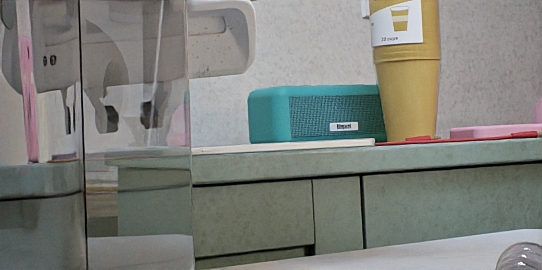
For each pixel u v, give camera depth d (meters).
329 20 1.718
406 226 1.152
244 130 1.620
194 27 1.021
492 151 1.210
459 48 1.878
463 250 0.973
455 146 1.179
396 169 1.131
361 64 1.752
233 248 1.028
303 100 1.453
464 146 1.186
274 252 1.064
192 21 1.018
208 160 1.000
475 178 1.212
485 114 1.908
